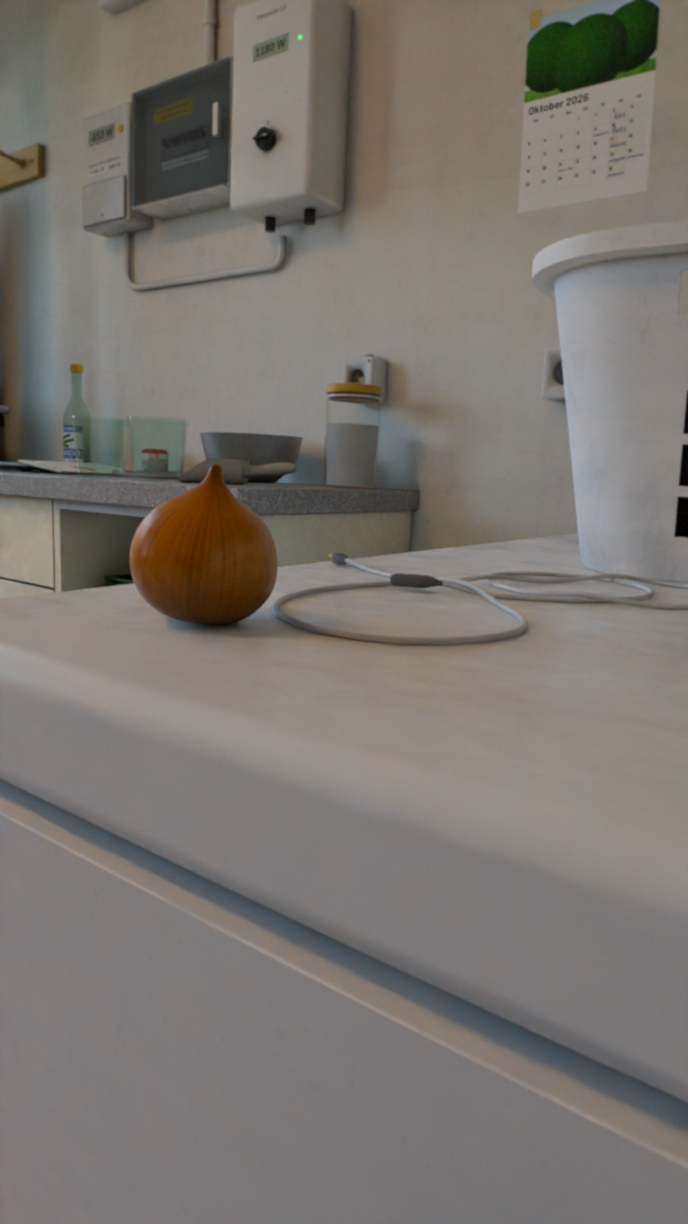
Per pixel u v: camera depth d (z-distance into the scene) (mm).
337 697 271
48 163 1966
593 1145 180
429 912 200
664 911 165
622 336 603
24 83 1987
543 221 1248
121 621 383
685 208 1123
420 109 1349
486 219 1304
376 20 1377
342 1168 231
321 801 218
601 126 1176
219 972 253
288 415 1605
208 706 257
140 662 306
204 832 248
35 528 1386
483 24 1264
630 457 625
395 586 544
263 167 1417
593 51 1168
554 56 1203
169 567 354
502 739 235
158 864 288
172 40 1668
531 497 1318
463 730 242
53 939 311
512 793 196
